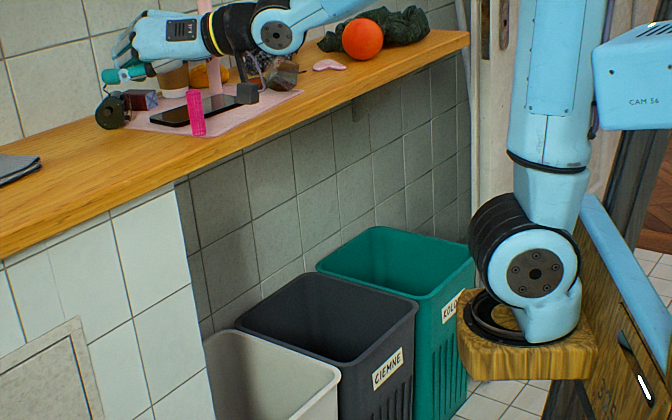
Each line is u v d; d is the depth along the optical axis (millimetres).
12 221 857
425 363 1716
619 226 1085
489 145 1738
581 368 946
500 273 916
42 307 911
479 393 1986
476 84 1686
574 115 856
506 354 946
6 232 833
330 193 1838
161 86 1284
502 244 908
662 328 788
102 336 993
